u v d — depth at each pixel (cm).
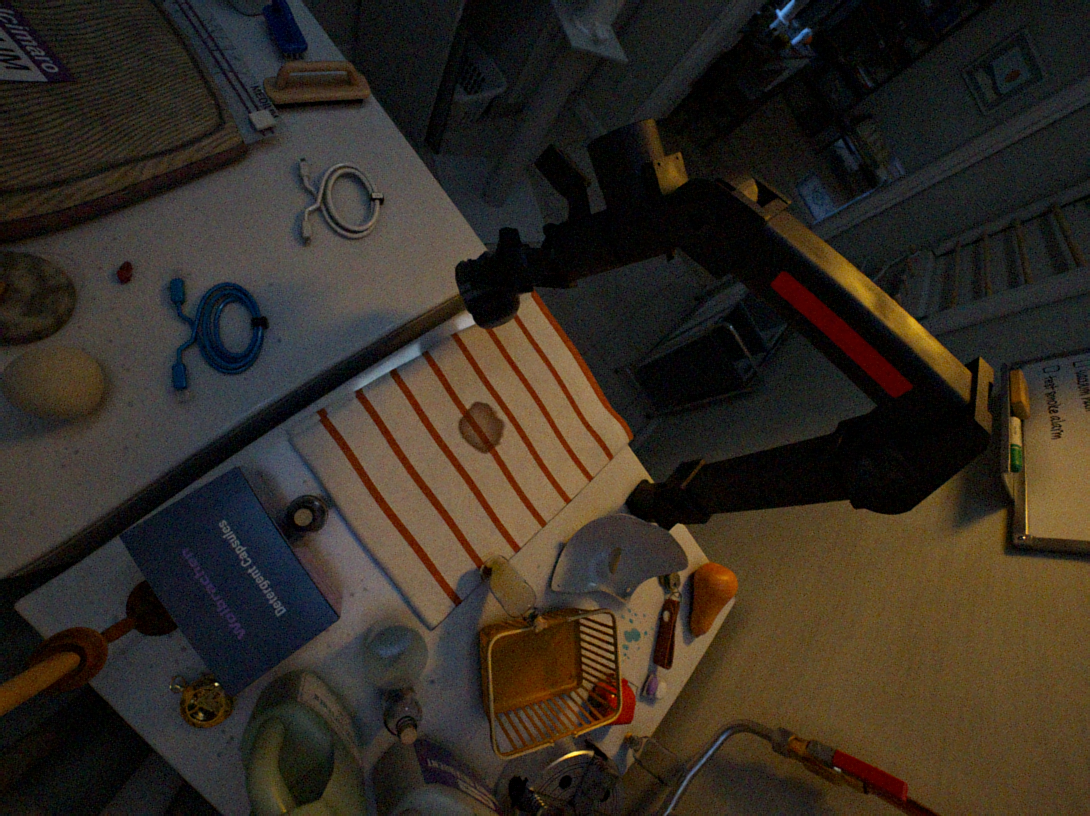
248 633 30.0
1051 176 106.9
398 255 52.8
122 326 36.3
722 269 29.6
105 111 34.5
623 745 51.5
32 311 31.3
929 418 24.0
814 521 74.6
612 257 36.0
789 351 155.1
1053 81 336.8
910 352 23.3
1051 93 102.3
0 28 32.1
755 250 27.3
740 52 211.4
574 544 54.2
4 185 30.0
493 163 185.3
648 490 57.9
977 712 34.4
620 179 31.6
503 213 181.2
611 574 54.1
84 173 33.0
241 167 45.3
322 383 49.6
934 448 23.3
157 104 37.1
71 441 32.2
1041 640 35.7
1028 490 47.9
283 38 48.3
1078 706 31.3
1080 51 322.4
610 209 34.4
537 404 57.2
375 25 139.9
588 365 185.4
